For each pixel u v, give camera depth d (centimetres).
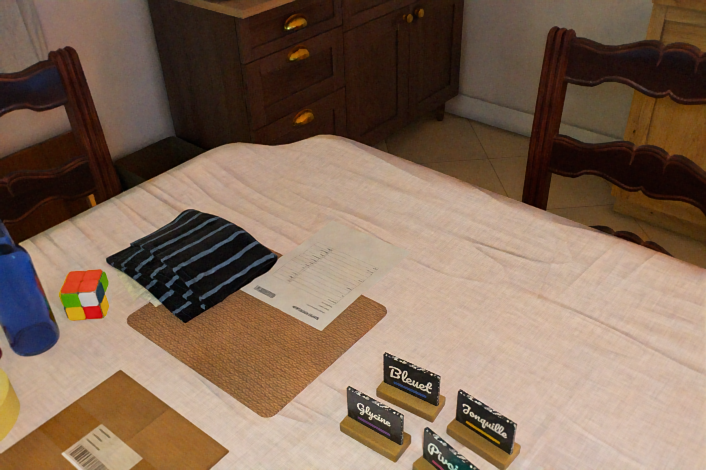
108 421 75.5
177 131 238.6
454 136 294.1
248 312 89.7
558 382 78.7
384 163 117.6
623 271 92.5
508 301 90.5
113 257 99.0
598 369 80.2
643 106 211.1
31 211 123.9
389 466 70.1
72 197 128.7
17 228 200.9
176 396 78.7
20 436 74.6
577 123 275.0
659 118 210.4
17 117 196.3
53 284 95.4
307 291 92.8
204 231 99.6
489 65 289.1
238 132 214.7
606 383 78.4
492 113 297.9
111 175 132.0
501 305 89.9
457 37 282.7
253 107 205.8
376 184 113.9
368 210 109.0
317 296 91.9
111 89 216.6
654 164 121.0
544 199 136.4
